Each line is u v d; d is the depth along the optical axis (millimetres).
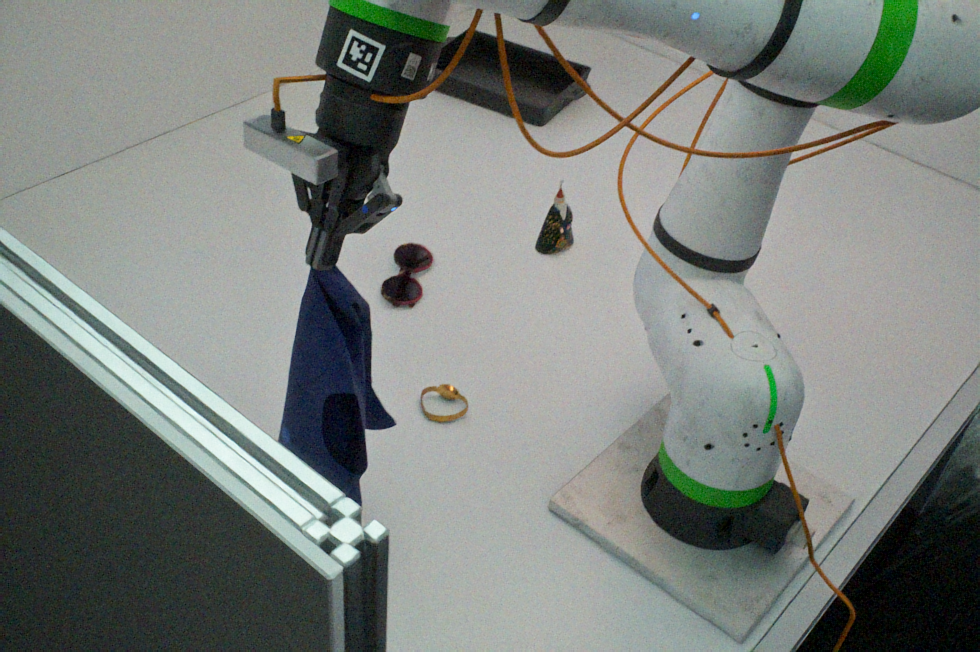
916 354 1551
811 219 1803
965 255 1754
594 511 1256
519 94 2053
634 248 1700
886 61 835
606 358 1493
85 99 1701
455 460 1325
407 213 1727
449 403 1401
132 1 1679
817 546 1247
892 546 2250
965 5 853
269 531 324
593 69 2167
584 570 1212
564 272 1638
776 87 858
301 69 2036
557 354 1491
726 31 803
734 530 1215
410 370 1444
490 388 1429
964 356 1555
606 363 1485
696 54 834
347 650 345
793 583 1221
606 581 1203
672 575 1194
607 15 777
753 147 1121
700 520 1210
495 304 1566
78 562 497
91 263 1568
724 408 1100
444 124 1954
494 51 2149
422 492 1282
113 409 366
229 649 406
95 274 1549
